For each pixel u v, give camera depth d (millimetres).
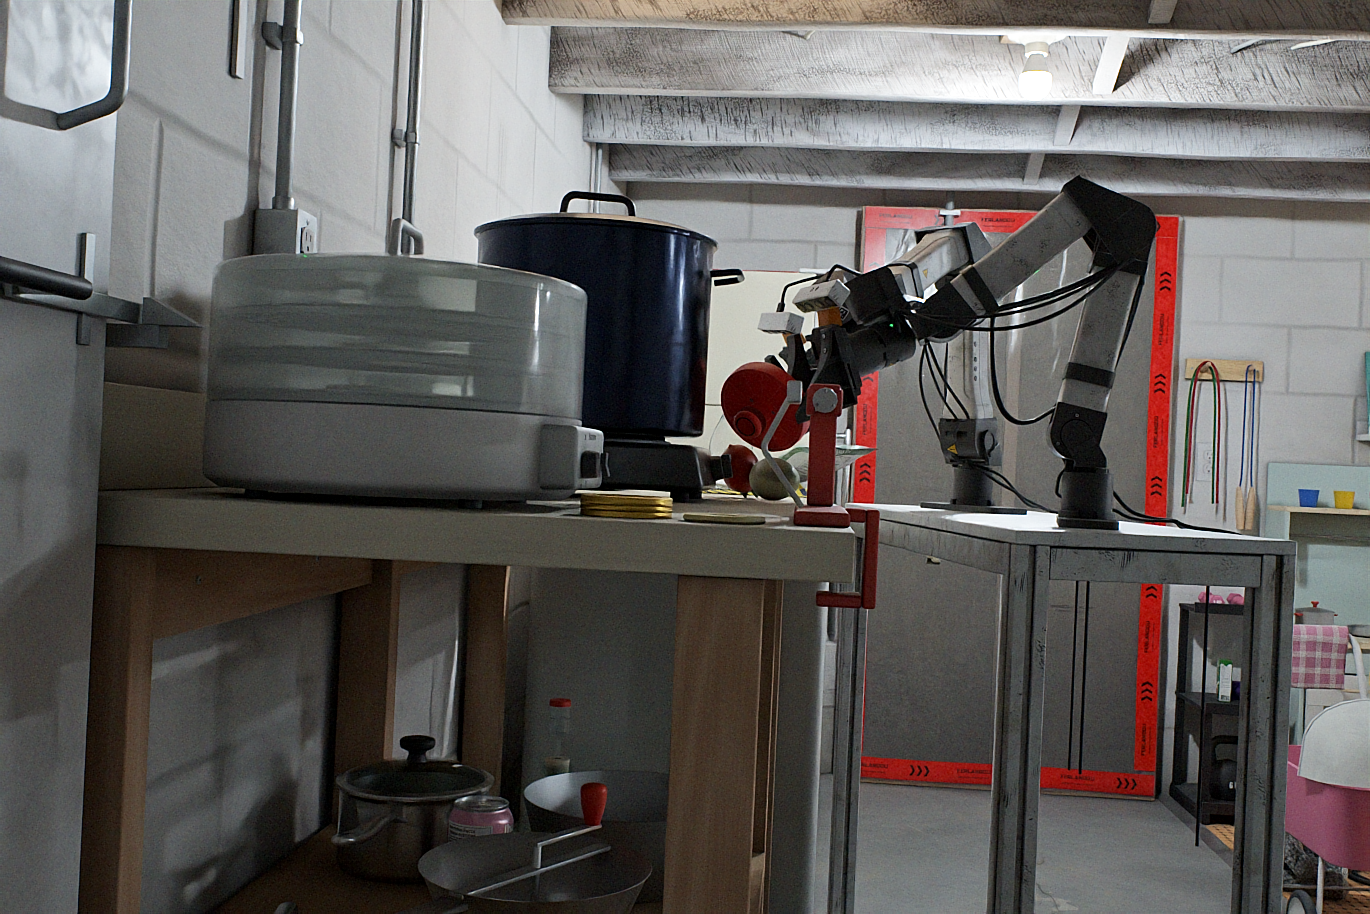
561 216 1530
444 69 2124
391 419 1051
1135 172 3725
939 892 3022
